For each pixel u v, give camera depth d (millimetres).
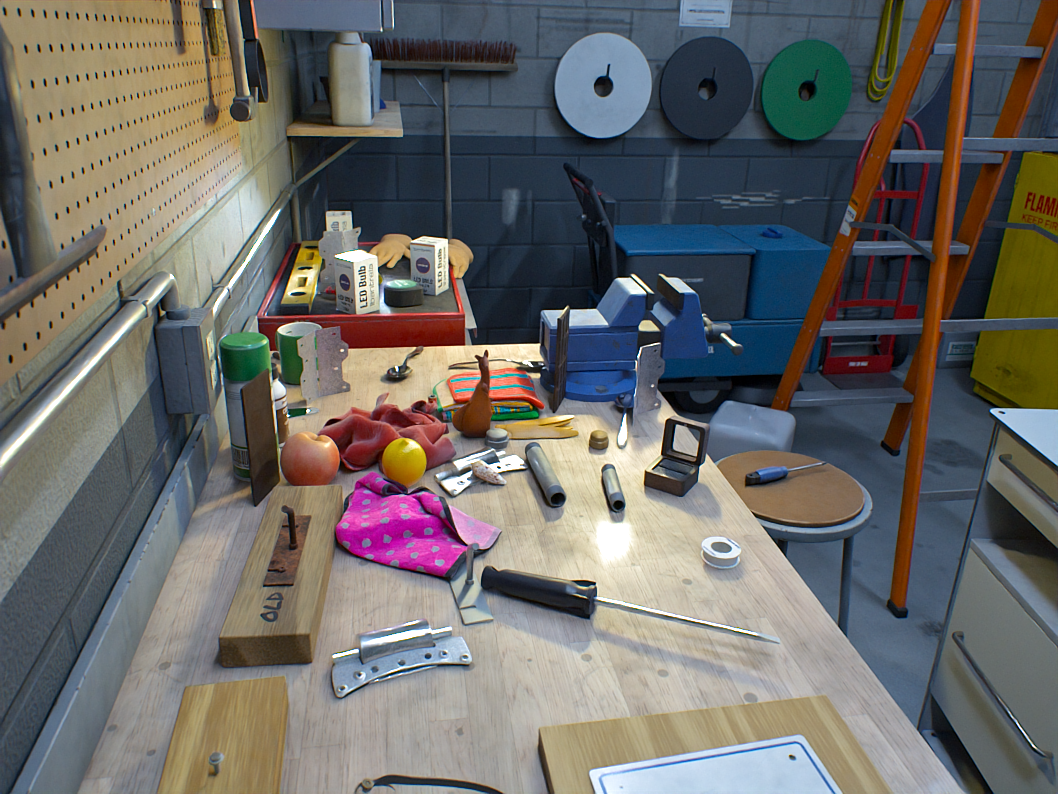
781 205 3994
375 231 3741
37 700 664
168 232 1009
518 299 3964
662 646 882
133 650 843
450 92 3572
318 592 892
